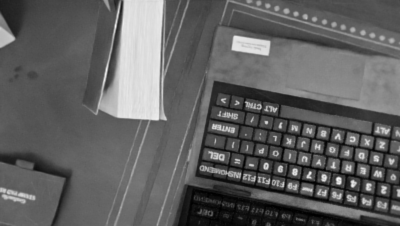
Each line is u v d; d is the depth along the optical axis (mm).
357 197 612
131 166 638
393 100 633
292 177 617
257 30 665
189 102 650
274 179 616
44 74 657
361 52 643
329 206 612
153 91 344
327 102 632
